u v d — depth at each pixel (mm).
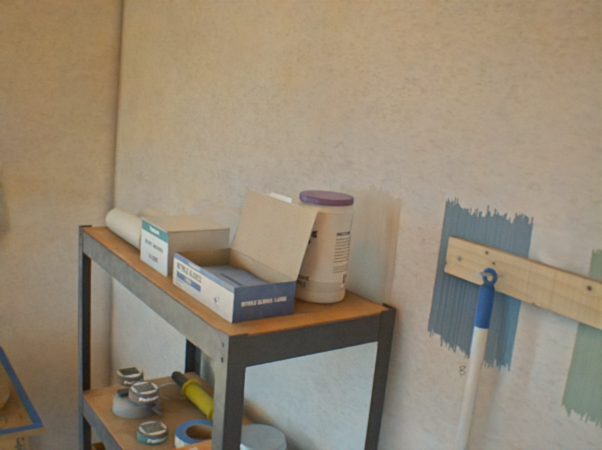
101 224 2573
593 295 923
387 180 1299
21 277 2430
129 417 1656
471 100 1117
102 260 1540
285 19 1560
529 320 1039
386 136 1295
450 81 1153
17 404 1988
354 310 1232
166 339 2217
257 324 1118
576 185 959
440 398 1205
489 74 1082
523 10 1017
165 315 1251
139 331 2419
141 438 1543
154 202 2244
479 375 1070
